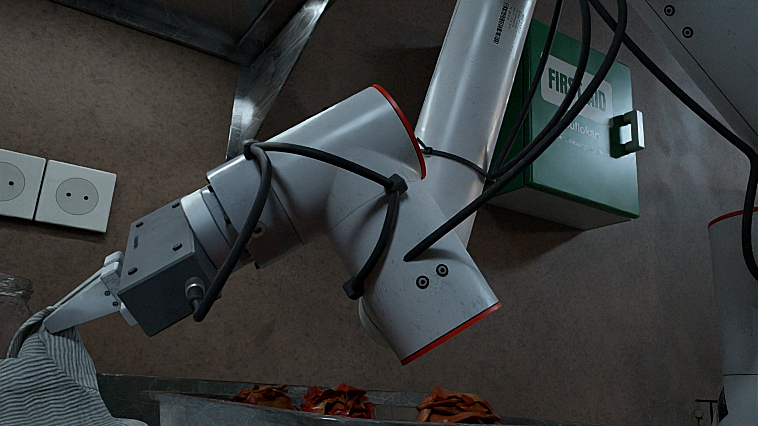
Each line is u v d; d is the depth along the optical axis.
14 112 0.778
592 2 0.466
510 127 1.153
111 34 0.867
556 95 1.167
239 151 0.922
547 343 1.208
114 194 0.823
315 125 0.415
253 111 0.902
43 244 0.764
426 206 0.404
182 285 0.359
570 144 1.160
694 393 1.437
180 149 0.886
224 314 0.870
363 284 0.402
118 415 0.736
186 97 0.908
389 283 0.387
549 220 1.289
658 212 1.514
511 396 1.129
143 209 0.840
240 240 0.324
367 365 0.978
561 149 1.142
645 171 1.521
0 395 0.350
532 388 1.161
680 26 0.436
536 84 0.536
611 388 1.283
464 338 1.097
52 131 0.798
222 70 0.949
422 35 1.200
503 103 0.554
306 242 0.425
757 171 0.427
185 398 0.303
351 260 0.404
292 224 0.413
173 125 0.888
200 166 0.897
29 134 0.782
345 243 0.404
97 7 0.862
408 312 0.382
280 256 0.421
